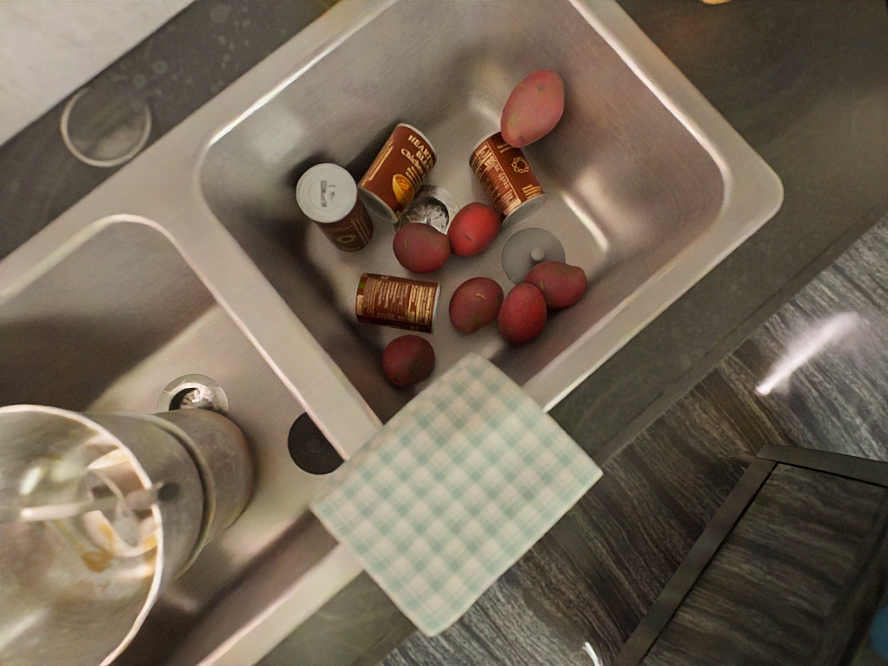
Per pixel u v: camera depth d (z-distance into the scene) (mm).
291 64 335
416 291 446
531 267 518
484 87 510
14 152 331
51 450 384
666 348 318
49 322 370
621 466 1113
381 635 301
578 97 407
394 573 298
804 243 325
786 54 338
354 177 509
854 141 332
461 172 534
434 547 301
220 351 516
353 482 301
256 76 334
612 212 483
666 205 404
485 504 303
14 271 321
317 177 416
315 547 355
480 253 526
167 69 337
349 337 439
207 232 324
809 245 325
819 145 332
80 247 330
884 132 332
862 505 685
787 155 331
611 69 356
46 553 381
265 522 497
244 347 515
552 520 304
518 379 349
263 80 334
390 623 302
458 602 298
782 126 333
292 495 499
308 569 309
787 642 647
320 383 314
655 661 840
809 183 329
